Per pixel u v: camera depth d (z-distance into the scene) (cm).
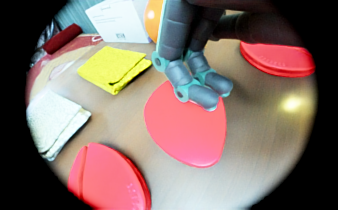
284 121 8.5
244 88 11.1
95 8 17.8
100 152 8.7
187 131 8.5
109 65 15.7
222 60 14.0
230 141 8.6
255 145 8.1
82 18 135.0
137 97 13.0
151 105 10.5
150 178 8.1
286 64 10.4
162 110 10.0
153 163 8.7
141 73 15.5
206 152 7.4
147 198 6.8
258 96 10.3
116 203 6.4
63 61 106.3
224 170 7.6
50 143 9.7
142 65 14.7
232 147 8.3
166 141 8.3
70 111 11.8
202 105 6.4
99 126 11.7
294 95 9.6
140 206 6.2
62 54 119.6
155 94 11.2
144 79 14.6
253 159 7.5
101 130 11.3
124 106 12.6
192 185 7.4
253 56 11.9
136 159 9.1
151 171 8.4
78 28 141.1
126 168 7.7
